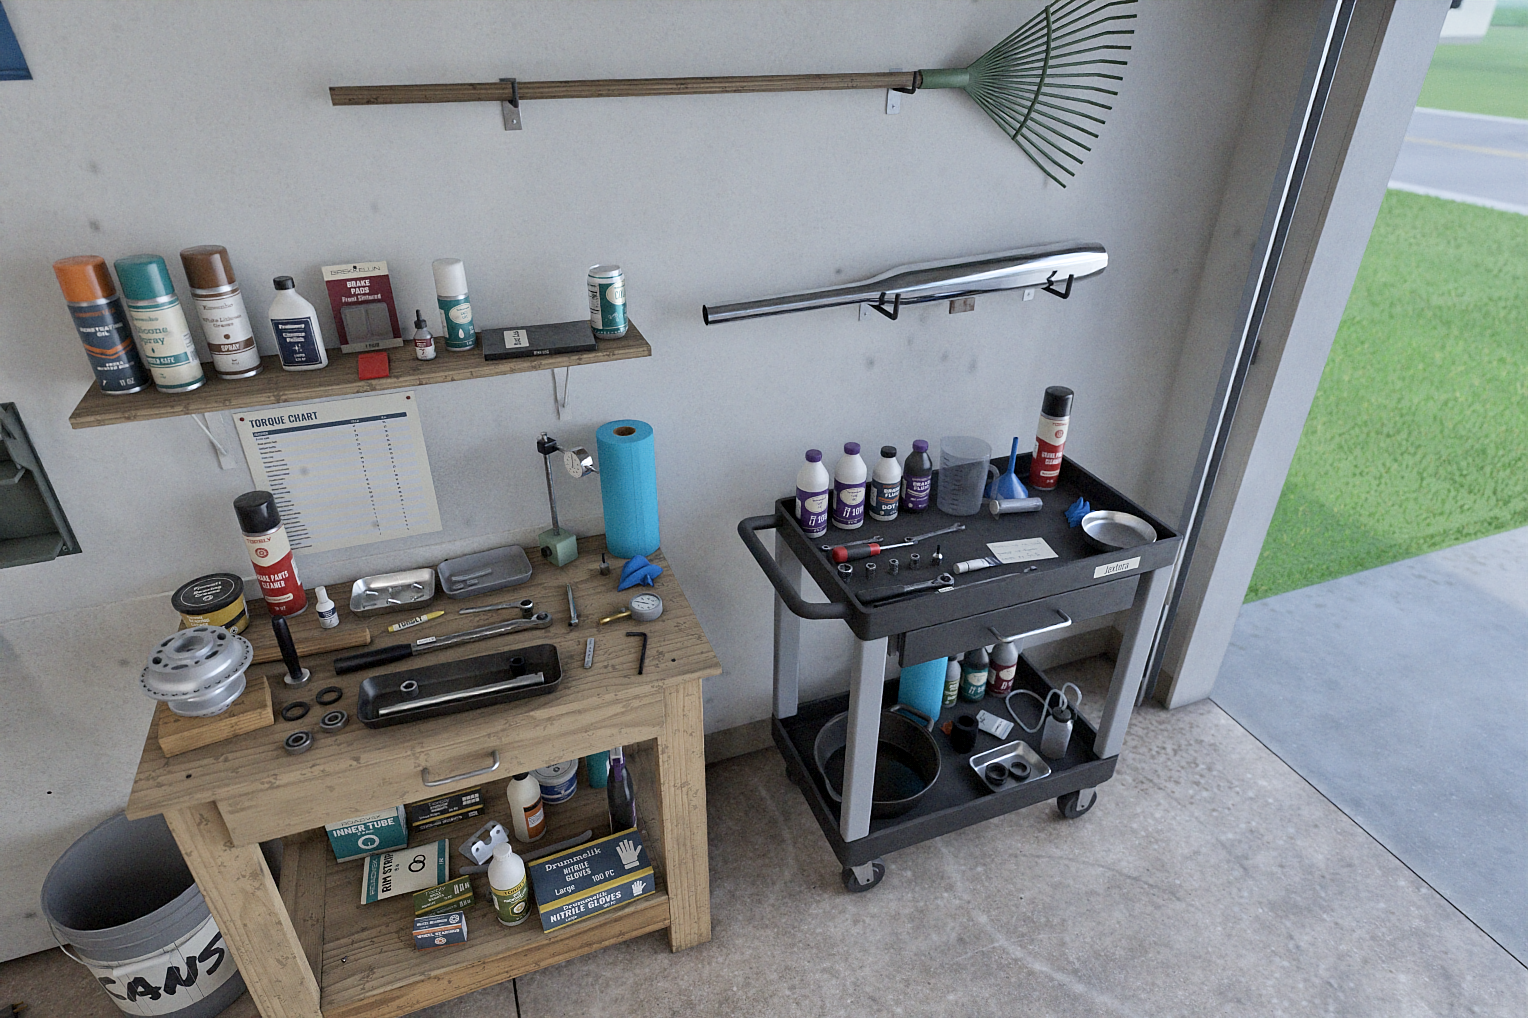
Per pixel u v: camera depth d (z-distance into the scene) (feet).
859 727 5.680
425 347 4.890
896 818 6.696
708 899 6.185
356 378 4.707
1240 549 7.686
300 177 4.649
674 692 5.142
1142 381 7.576
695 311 5.803
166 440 5.022
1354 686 8.823
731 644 7.313
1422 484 12.336
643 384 5.917
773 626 7.386
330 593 5.640
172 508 5.209
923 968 6.257
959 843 7.173
